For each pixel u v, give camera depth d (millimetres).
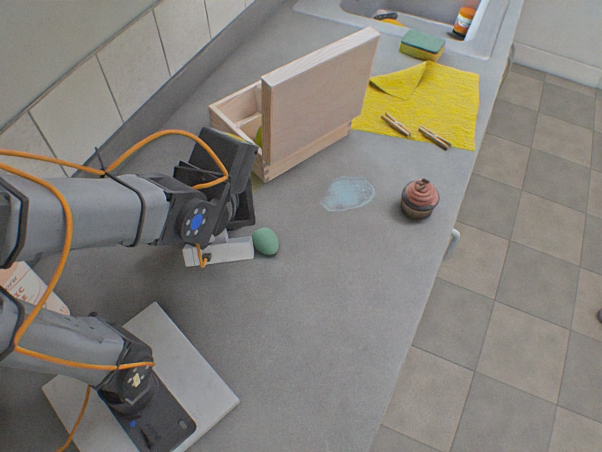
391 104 934
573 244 1791
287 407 589
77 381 600
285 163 813
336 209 778
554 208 1902
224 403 582
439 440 1380
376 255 723
